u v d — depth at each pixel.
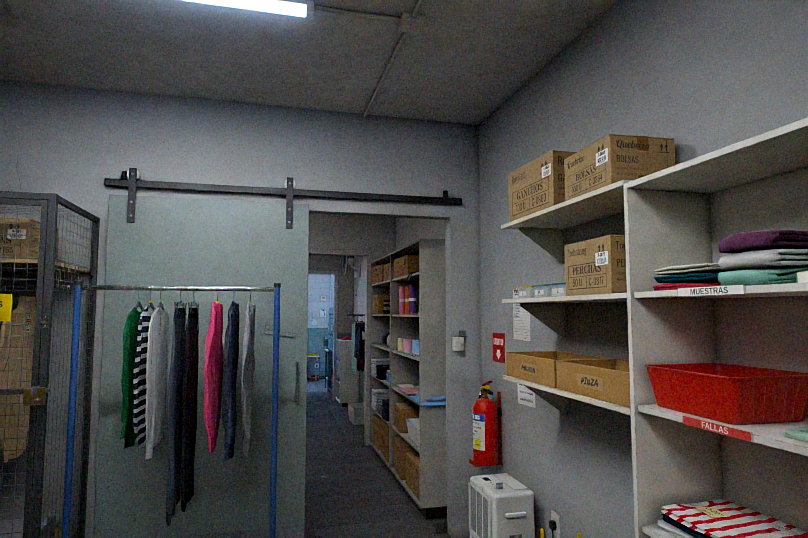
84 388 2.988
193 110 3.286
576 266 2.027
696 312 1.705
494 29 2.493
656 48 2.026
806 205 1.435
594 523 2.344
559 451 2.636
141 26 2.466
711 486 1.669
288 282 3.293
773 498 1.511
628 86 2.181
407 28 2.412
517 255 3.128
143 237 3.105
